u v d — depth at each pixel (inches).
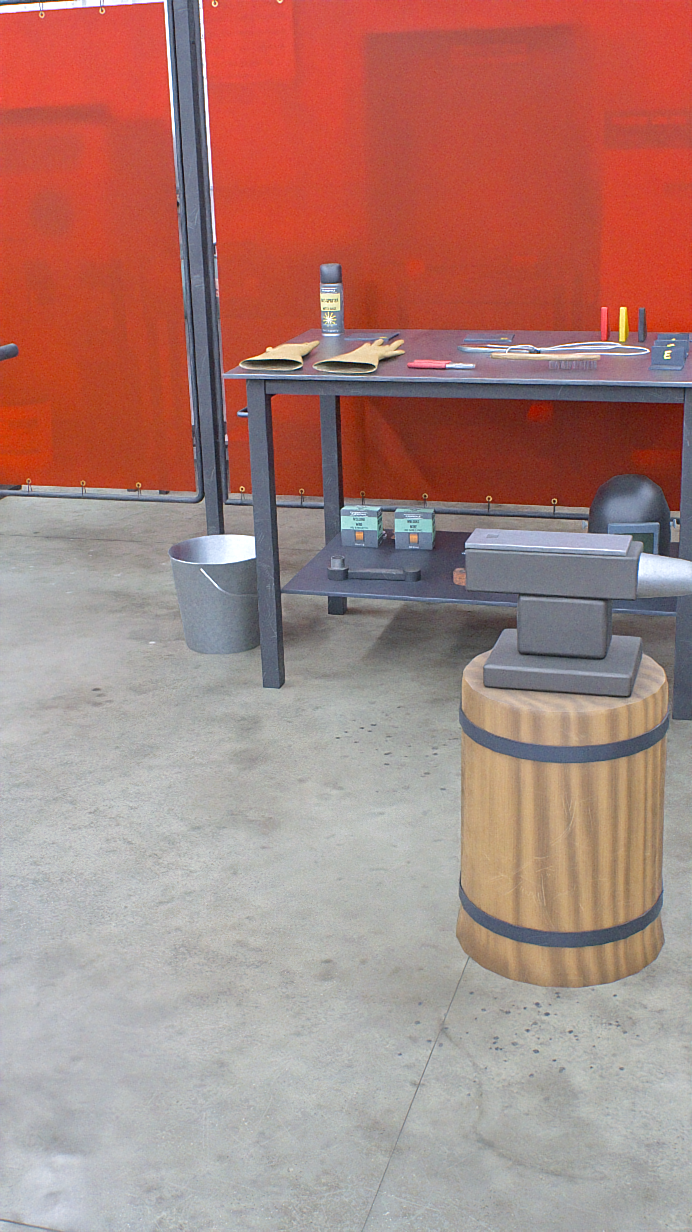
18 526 228.11
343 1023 103.04
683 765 140.02
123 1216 85.57
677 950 110.11
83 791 139.40
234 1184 87.88
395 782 138.91
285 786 138.94
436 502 232.46
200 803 136.20
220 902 119.26
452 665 166.56
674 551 167.66
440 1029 101.92
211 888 121.43
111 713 156.98
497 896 106.64
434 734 148.93
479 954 109.37
